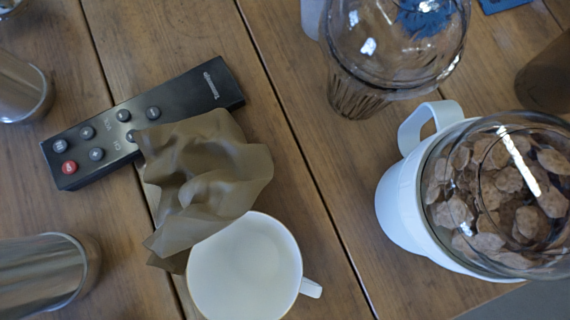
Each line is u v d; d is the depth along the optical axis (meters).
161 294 0.282
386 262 0.288
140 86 0.323
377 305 0.281
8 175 0.303
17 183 0.302
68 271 0.240
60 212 0.296
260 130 0.314
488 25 0.339
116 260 0.288
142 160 0.307
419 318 0.279
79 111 0.317
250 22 0.338
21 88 0.279
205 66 0.304
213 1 0.343
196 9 0.341
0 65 0.257
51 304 0.233
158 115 0.290
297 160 0.308
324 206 0.301
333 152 0.309
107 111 0.294
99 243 0.291
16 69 0.273
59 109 0.317
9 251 0.202
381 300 0.282
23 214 0.296
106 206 0.298
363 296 0.283
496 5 0.340
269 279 0.277
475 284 0.285
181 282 0.284
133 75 0.325
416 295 0.283
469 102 0.321
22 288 0.199
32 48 0.331
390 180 0.248
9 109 0.282
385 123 0.316
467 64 0.329
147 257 0.288
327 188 0.302
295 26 0.337
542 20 0.340
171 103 0.296
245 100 0.320
